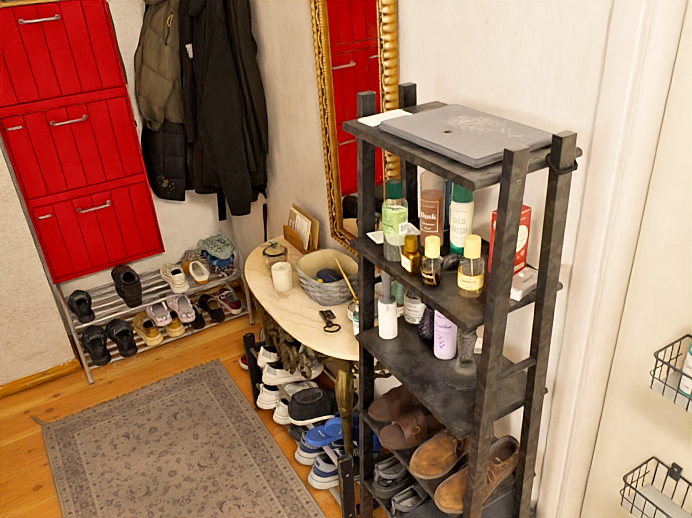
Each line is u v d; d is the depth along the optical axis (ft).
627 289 3.994
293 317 6.283
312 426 6.848
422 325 4.911
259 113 7.516
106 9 7.933
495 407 4.002
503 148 3.411
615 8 3.179
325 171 6.620
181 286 9.461
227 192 7.944
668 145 3.427
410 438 5.106
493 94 4.208
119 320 9.996
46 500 7.457
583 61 3.499
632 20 3.119
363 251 4.518
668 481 4.165
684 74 3.228
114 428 8.434
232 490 7.409
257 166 7.918
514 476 4.830
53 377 9.467
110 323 9.952
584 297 3.979
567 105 3.690
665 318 3.790
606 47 3.310
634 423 4.274
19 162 8.145
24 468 7.921
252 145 7.827
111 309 9.255
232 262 9.997
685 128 3.312
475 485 4.282
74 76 8.062
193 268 10.122
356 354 5.702
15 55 7.626
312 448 7.079
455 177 3.293
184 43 7.882
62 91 8.061
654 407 4.077
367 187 4.563
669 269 3.661
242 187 7.890
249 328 10.333
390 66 5.004
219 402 8.771
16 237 8.389
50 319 9.111
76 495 7.476
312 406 6.778
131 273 9.404
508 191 3.209
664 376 3.929
